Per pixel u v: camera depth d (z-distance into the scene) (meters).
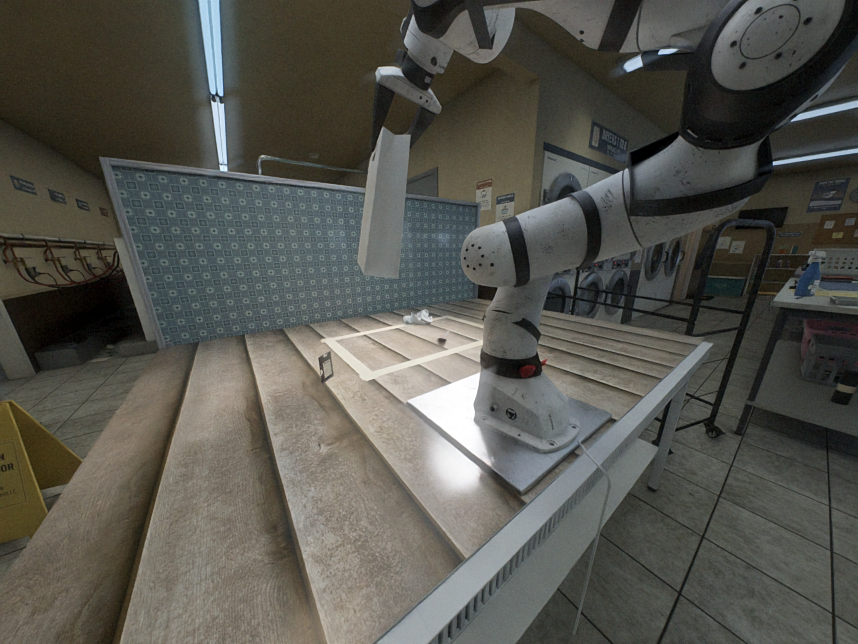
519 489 0.402
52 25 1.769
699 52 0.234
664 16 0.277
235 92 2.619
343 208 1.365
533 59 1.998
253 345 1.082
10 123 3.042
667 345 1.015
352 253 1.443
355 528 0.358
